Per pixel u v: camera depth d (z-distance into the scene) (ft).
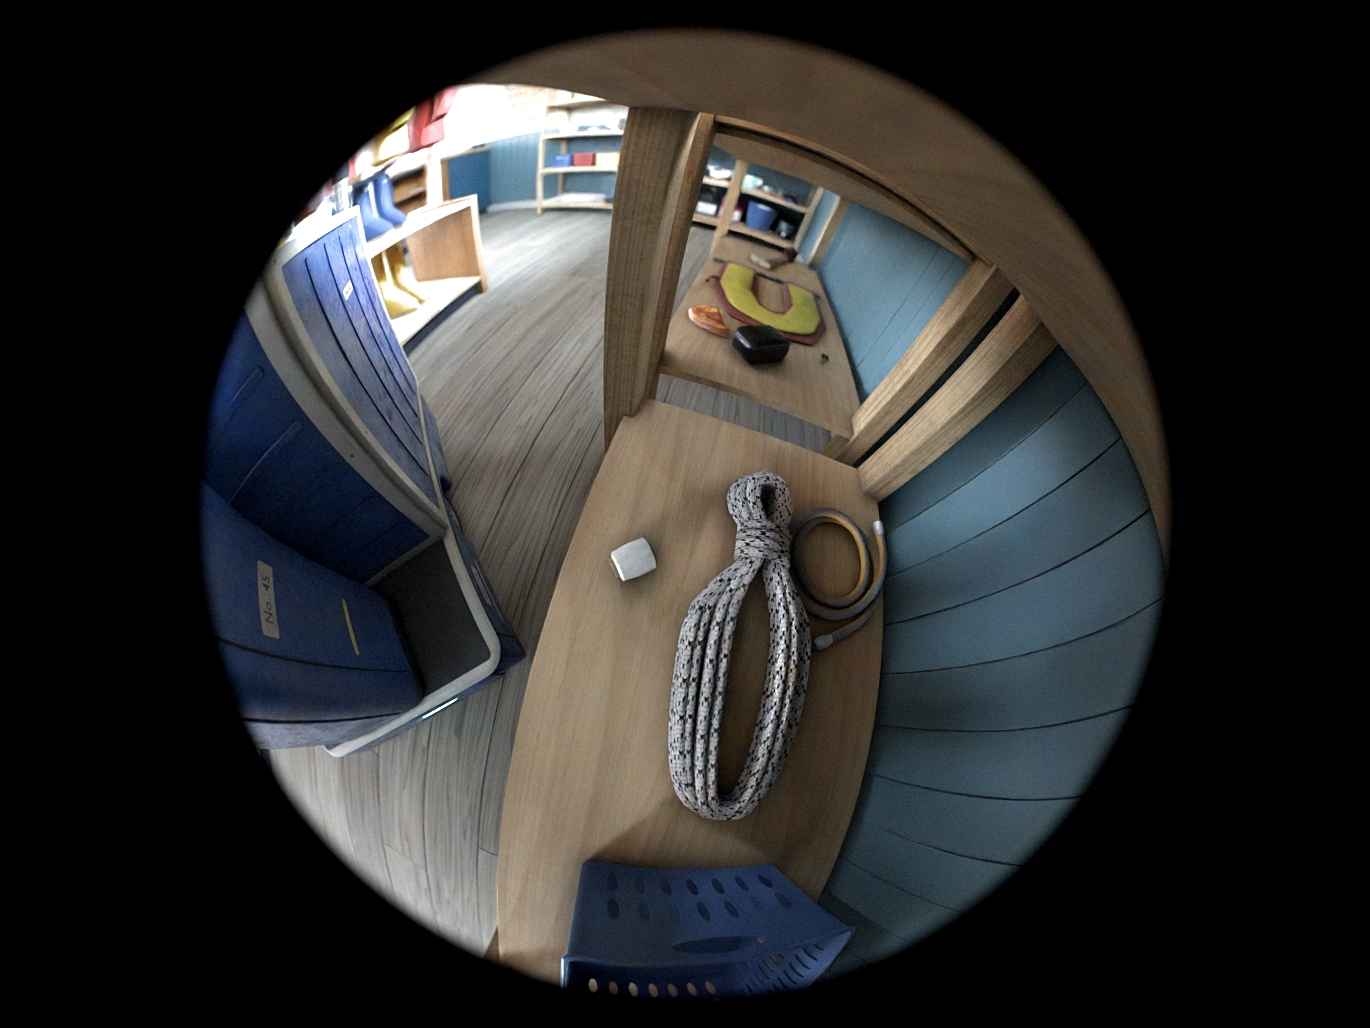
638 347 1.348
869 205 1.746
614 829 0.871
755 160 1.965
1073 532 0.553
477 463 2.235
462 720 1.428
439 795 1.078
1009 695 0.653
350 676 0.551
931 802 0.709
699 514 1.616
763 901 0.524
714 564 1.516
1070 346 0.342
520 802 0.837
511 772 0.900
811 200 5.337
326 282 0.332
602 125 3.737
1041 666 0.550
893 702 1.345
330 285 0.368
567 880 0.658
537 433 2.467
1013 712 0.589
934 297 1.541
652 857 0.820
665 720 1.160
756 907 0.660
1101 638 0.287
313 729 0.300
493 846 0.998
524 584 1.944
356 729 0.570
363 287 0.706
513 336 2.975
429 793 1.053
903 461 1.572
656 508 1.583
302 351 0.290
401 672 0.892
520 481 2.254
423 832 0.825
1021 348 0.674
